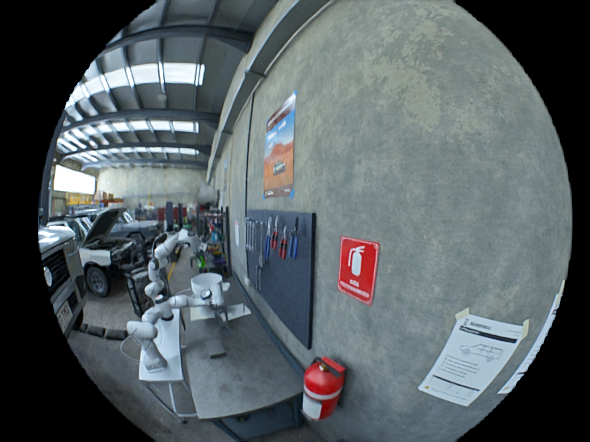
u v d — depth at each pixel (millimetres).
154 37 957
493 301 185
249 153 1513
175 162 11281
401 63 307
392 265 412
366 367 454
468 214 252
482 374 130
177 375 636
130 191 11662
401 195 387
